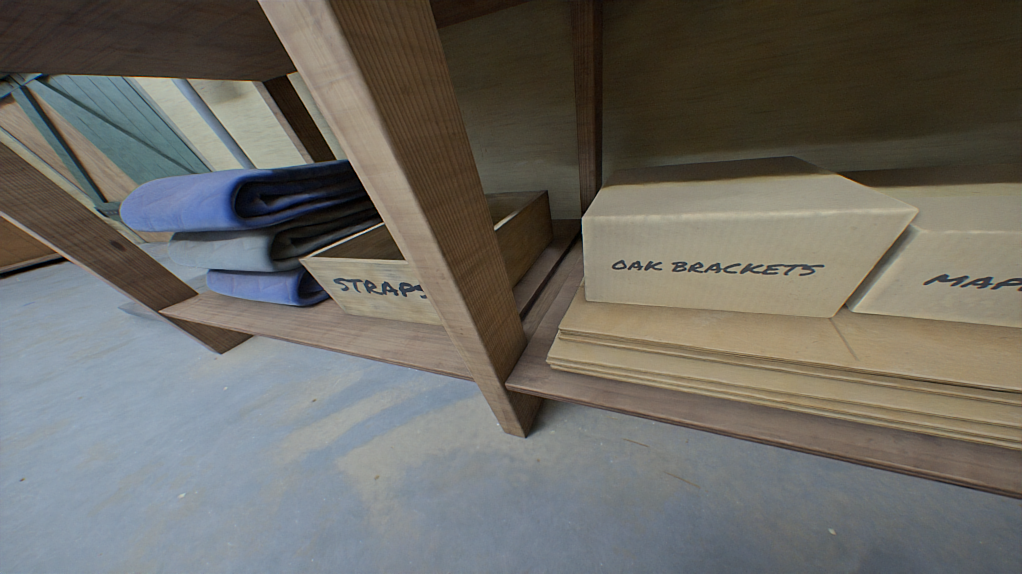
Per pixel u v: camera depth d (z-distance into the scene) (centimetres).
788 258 28.3
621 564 33.0
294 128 87.7
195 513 43.9
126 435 58.9
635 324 34.9
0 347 100.4
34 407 70.2
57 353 91.6
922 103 53.5
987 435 22.7
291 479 46.5
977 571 29.2
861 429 25.9
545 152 80.9
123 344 91.2
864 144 59.7
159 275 67.3
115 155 150.5
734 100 61.2
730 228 27.9
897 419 24.5
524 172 86.9
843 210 24.4
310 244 56.7
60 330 106.1
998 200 28.2
